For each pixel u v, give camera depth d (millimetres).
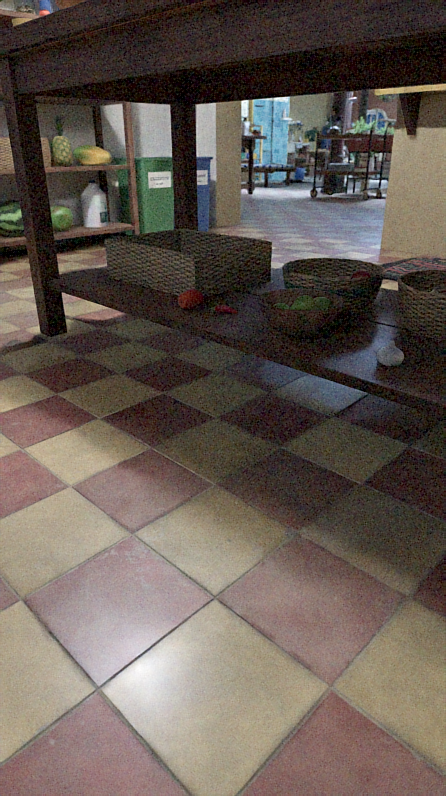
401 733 578
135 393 1391
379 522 907
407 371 1015
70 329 1891
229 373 1512
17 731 582
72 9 1139
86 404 1333
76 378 1485
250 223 4556
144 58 1108
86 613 731
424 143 2977
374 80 1428
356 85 1467
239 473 1046
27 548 852
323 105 17153
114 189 3766
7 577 794
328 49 1382
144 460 1092
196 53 1008
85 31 1154
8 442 1162
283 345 1152
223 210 4319
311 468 1061
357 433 1190
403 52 1354
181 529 893
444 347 1136
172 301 1491
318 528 893
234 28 932
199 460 1091
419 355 1093
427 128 2940
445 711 600
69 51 1277
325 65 1512
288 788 528
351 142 7179
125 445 1148
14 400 1357
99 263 2988
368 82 1441
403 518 916
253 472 1049
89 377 1491
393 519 914
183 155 1981
